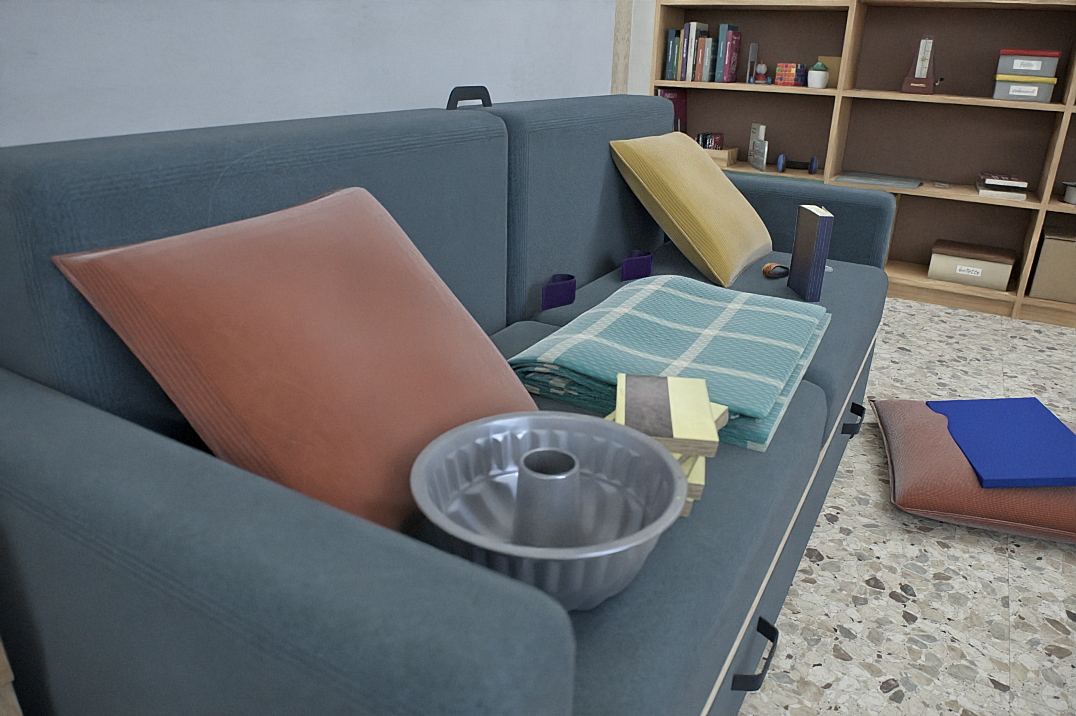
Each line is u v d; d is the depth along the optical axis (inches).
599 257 67.71
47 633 23.99
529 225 55.51
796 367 45.16
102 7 35.21
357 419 28.19
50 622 23.49
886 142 124.21
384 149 40.30
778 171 126.40
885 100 122.24
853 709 43.29
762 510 33.05
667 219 64.64
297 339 28.48
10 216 26.10
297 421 26.89
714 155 129.65
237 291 28.09
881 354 96.99
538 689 15.74
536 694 15.66
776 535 36.15
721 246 63.67
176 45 39.00
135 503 20.11
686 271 67.59
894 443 68.04
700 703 27.50
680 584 27.47
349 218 34.65
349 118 42.82
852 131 126.32
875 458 71.34
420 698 14.86
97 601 20.88
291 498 20.64
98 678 22.90
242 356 27.00
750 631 36.87
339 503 26.56
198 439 33.58
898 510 63.05
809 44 125.27
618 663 23.78
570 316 55.51
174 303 26.69
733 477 34.60
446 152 44.96
